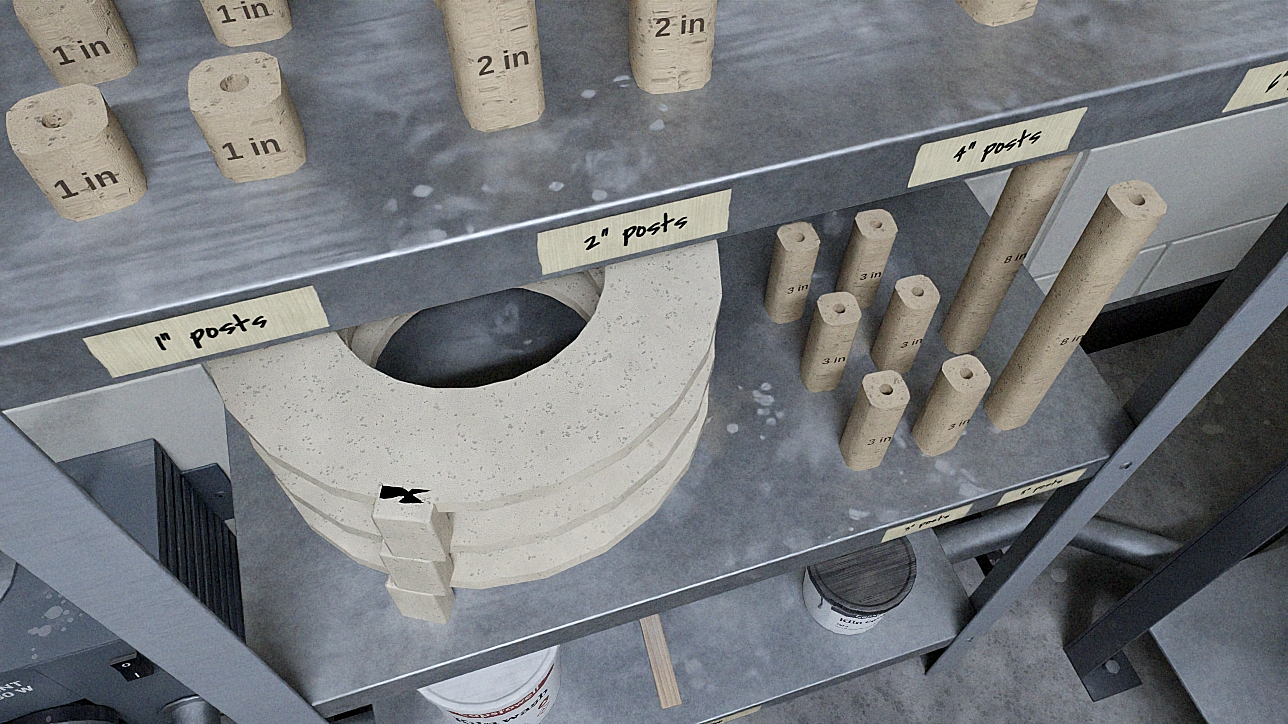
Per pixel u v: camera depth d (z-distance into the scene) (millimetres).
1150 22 334
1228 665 873
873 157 302
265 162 280
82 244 269
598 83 311
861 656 912
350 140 294
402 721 872
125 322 258
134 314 257
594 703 884
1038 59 322
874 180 312
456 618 558
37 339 253
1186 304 1233
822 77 315
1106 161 928
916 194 755
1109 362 1253
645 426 466
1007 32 329
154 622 390
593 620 562
